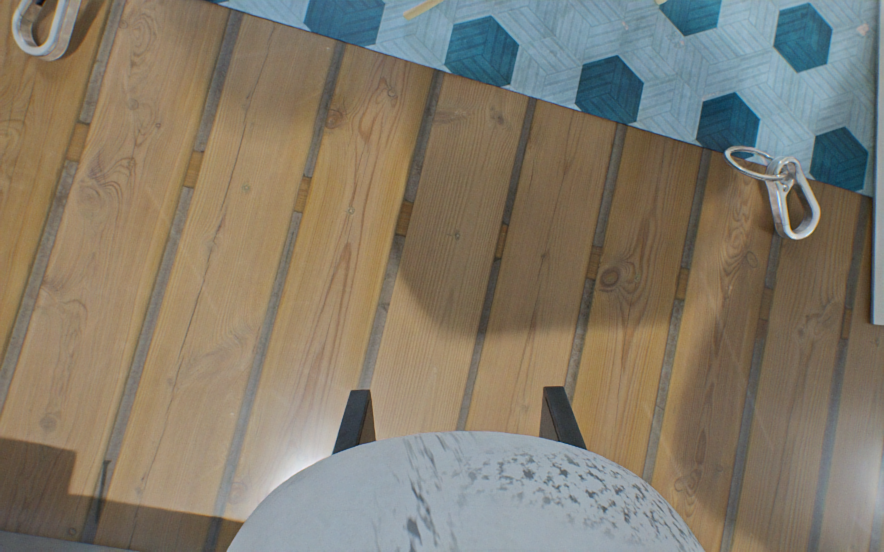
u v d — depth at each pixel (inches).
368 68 8.24
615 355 8.59
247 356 7.69
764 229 9.17
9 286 7.26
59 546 6.95
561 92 8.70
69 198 7.45
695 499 8.65
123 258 7.51
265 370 7.72
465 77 8.48
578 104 8.73
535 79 8.64
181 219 7.67
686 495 8.63
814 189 9.38
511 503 2.05
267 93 7.97
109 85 7.62
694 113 9.06
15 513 7.10
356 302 7.99
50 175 7.43
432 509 2.02
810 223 8.98
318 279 7.92
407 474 2.23
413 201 8.22
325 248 7.96
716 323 8.91
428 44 8.39
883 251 9.40
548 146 8.63
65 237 7.41
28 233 7.34
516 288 8.40
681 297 8.84
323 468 2.49
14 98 7.42
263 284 7.79
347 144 8.12
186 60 7.82
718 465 8.75
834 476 9.08
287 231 7.89
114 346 7.42
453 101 8.43
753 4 9.38
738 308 8.99
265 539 2.17
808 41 9.52
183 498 7.44
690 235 8.94
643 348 8.67
